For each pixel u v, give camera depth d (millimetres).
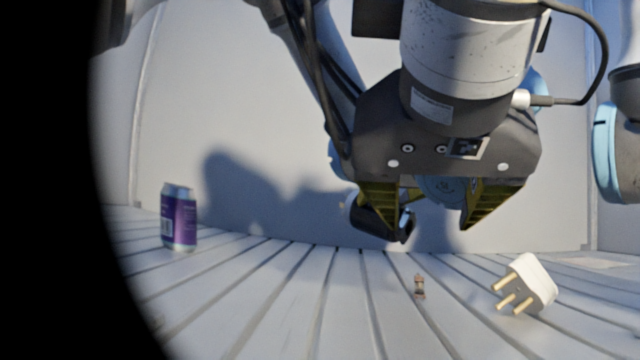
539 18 164
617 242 981
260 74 797
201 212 659
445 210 930
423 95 183
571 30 1194
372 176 232
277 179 771
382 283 490
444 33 155
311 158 819
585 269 717
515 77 184
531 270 399
